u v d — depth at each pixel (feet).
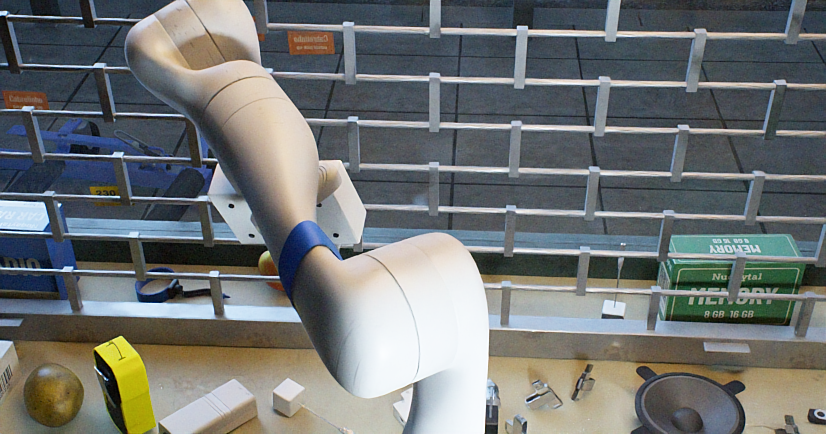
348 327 2.091
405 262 2.167
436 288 2.147
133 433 4.307
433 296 2.137
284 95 2.576
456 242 2.245
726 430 4.202
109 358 4.157
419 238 2.260
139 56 2.662
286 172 2.358
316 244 2.198
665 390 4.408
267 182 2.358
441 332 2.144
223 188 3.289
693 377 4.438
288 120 2.478
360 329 2.075
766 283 4.786
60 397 4.314
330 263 2.159
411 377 2.164
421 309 2.119
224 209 3.345
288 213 2.279
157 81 2.658
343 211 3.254
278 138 2.425
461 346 2.196
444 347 2.164
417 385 2.429
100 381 4.220
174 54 2.671
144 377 4.196
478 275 2.219
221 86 2.537
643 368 4.495
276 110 2.488
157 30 2.677
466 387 2.289
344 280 2.121
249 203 2.428
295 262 2.229
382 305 2.087
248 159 2.423
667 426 4.265
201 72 2.585
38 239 4.860
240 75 2.553
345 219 3.282
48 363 4.452
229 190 3.277
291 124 2.473
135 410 4.260
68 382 4.363
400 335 2.091
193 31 2.678
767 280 4.776
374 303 2.085
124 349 4.200
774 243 4.844
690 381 4.429
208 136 2.556
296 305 2.284
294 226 2.253
